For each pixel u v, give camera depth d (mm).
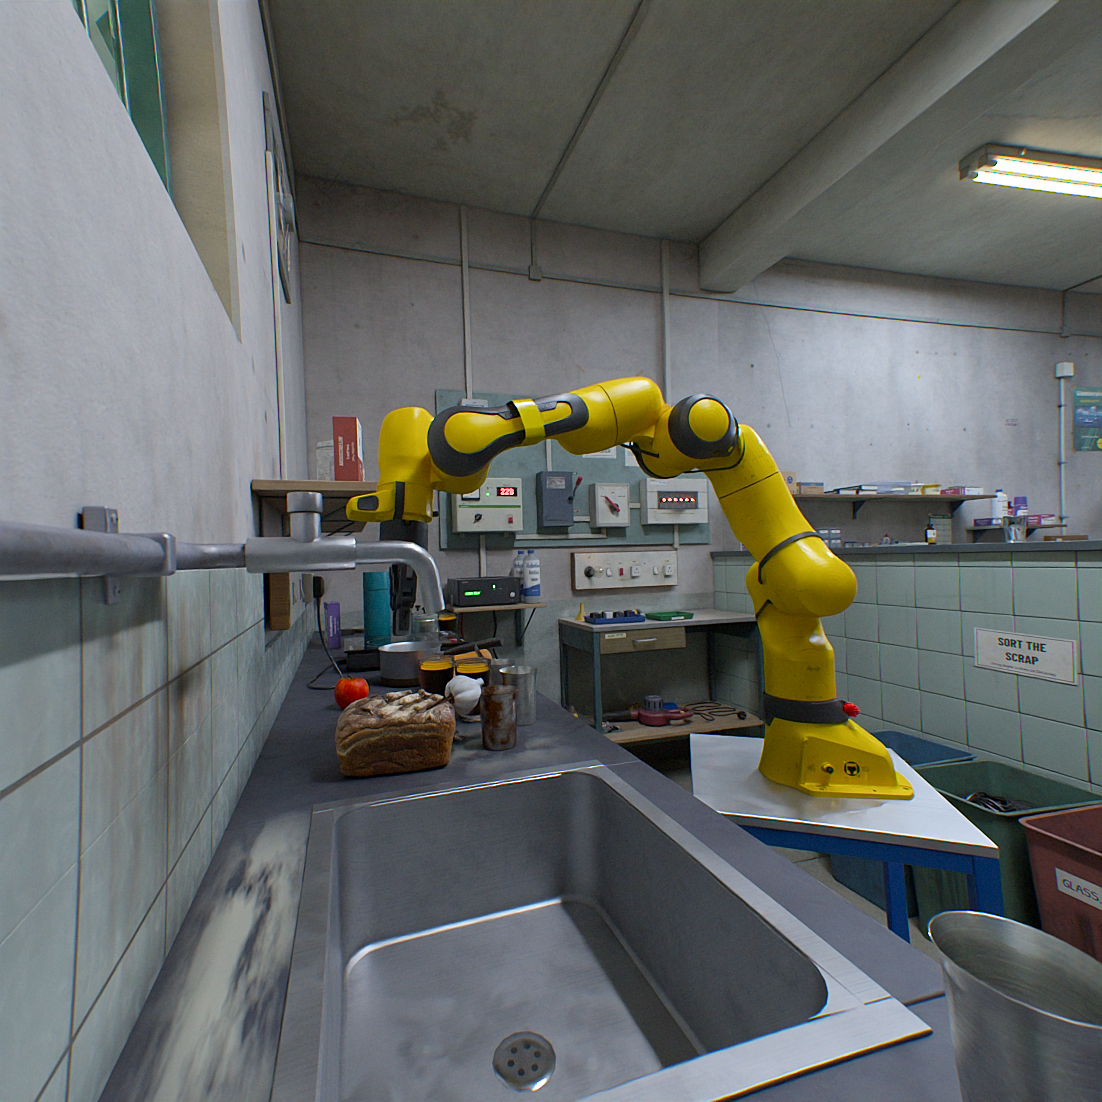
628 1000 606
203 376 657
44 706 276
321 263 2623
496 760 847
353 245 2655
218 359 743
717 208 2934
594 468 3019
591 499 2975
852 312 3580
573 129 2374
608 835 737
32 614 267
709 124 2384
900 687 2216
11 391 281
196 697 539
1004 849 1515
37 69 334
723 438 895
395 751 798
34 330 304
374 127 2342
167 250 545
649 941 640
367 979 647
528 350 2930
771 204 2722
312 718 1113
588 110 2267
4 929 251
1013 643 1859
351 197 2668
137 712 391
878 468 3655
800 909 489
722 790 941
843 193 2470
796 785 943
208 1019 397
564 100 2232
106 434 384
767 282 3400
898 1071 349
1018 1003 275
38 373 305
